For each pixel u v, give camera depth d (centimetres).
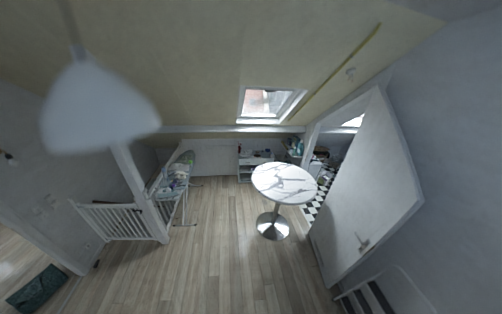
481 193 60.8
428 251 83.8
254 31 83.5
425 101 85.6
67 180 151.0
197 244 213.4
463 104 66.4
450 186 74.2
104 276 164.0
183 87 135.1
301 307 152.0
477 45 59.2
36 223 115.2
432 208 83.5
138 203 158.3
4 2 53.1
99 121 26.3
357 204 132.7
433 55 77.2
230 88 140.9
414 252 92.6
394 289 104.0
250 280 175.9
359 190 131.6
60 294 138.9
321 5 67.6
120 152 122.4
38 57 79.8
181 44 89.5
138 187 146.2
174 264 186.9
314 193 168.2
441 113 77.3
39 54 77.9
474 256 62.1
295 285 171.7
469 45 61.5
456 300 67.2
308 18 75.1
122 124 29.5
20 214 103.3
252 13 72.7
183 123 221.8
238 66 112.5
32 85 103.4
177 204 269.1
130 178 138.7
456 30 65.2
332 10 69.8
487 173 58.8
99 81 27.1
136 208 167.7
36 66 86.2
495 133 56.1
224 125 236.9
